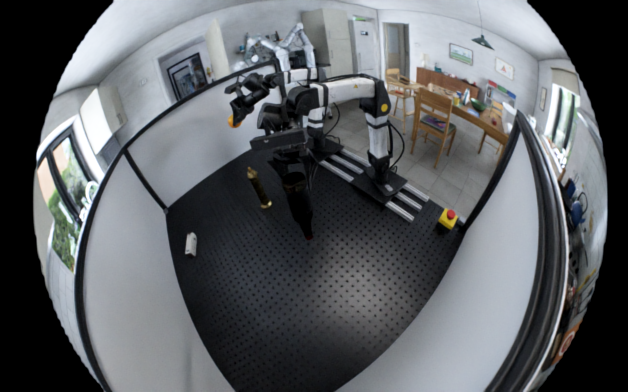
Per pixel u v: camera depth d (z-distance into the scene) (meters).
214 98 0.840
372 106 0.512
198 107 0.801
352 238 0.688
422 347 0.223
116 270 0.238
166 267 0.584
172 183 0.909
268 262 0.659
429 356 0.169
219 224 0.805
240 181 0.990
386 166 0.714
